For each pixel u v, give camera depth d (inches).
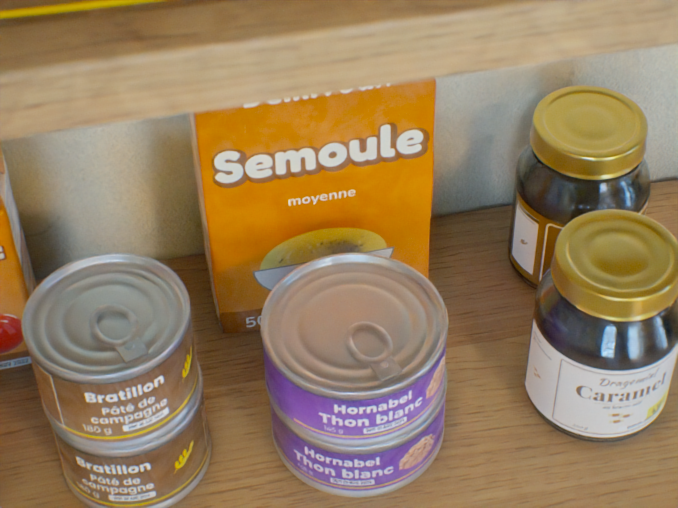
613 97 26.56
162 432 22.99
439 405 24.06
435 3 14.38
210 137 23.56
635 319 22.99
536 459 25.02
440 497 24.44
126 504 23.97
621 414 24.47
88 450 22.94
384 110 24.03
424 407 23.53
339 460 23.72
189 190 27.88
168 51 13.85
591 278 23.06
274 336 23.48
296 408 23.23
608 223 24.03
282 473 24.86
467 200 29.81
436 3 14.38
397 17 14.21
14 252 24.53
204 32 14.05
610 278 23.06
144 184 27.50
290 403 23.28
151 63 13.86
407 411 23.17
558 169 25.73
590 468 24.86
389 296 24.13
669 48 27.94
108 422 22.32
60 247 28.22
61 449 23.70
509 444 25.27
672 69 28.37
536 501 24.36
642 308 22.85
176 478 23.99
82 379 21.54
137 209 27.94
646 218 24.04
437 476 24.77
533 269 27.54
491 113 28.15
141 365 21.62
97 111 14.14
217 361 26.81
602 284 22.96
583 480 24.67
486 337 27.18
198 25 14.14
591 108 26.34
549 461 24.98
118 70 13.83
